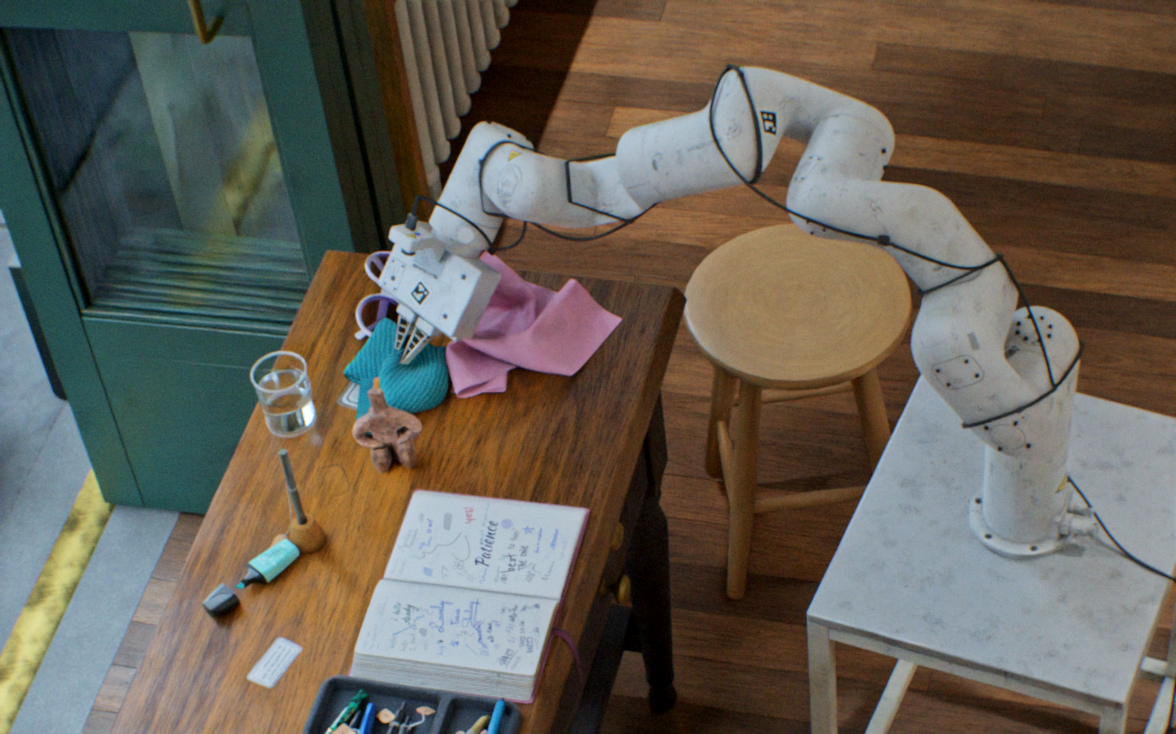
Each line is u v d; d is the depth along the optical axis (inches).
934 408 116.56
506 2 171.55
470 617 102.61
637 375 111.59
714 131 99.17
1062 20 171.81
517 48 175.45
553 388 111.60
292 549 106.16
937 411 116.42
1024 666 106.30
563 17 177.30
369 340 113.48
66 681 142.06
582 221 108.06
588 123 169.19
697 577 142.25
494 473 108.64
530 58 174.55
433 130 159.66
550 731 107.60
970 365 98.71
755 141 99.18
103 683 141.70
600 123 169.06
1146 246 156.09
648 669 133.60
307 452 110.63
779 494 145.69
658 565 126.11
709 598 141.16
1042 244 157.10
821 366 127.10
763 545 143.29
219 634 104.35
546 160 105.69
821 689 113.44
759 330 129.31
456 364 112.11
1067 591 108.69
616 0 178.00
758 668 137.60
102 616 144.97
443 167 167.76
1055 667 106.08
